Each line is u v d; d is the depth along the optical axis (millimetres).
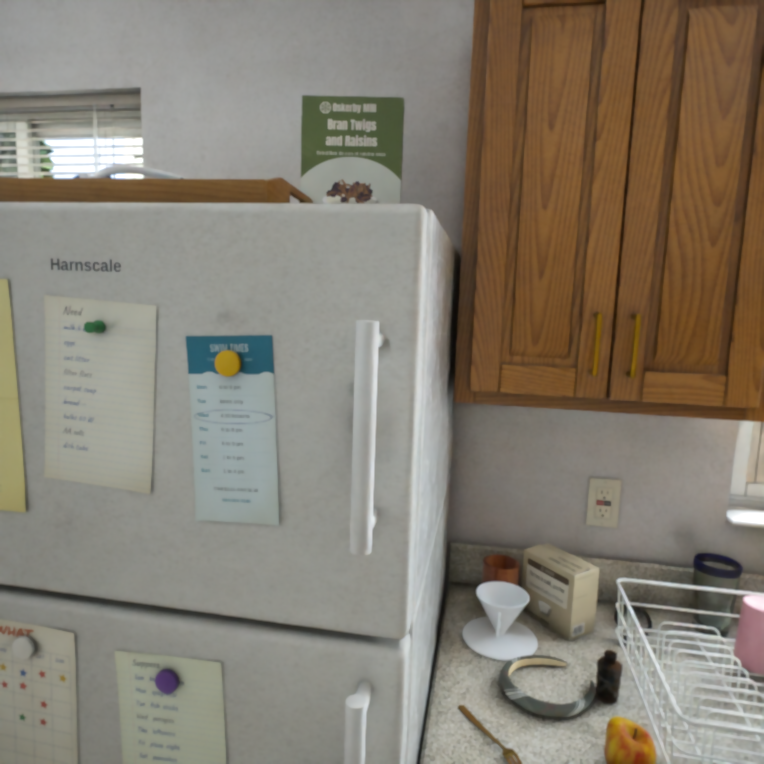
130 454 667
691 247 927
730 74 887
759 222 903
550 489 1341
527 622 1234
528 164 957
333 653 654
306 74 1323
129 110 1450
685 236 927
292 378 620
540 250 971
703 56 890
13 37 1444
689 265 931
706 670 1090
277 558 651
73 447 680
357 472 557
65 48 1422
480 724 923
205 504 656
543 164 952
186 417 650
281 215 600
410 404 602
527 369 998
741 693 1027
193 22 1355
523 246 975
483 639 1149
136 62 1393
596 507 1320
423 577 788
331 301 602
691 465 1277
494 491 1366
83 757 738
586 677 1057
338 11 1292
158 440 660
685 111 904
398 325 592
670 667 1095
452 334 1103
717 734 893
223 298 623
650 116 912
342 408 614
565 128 939
